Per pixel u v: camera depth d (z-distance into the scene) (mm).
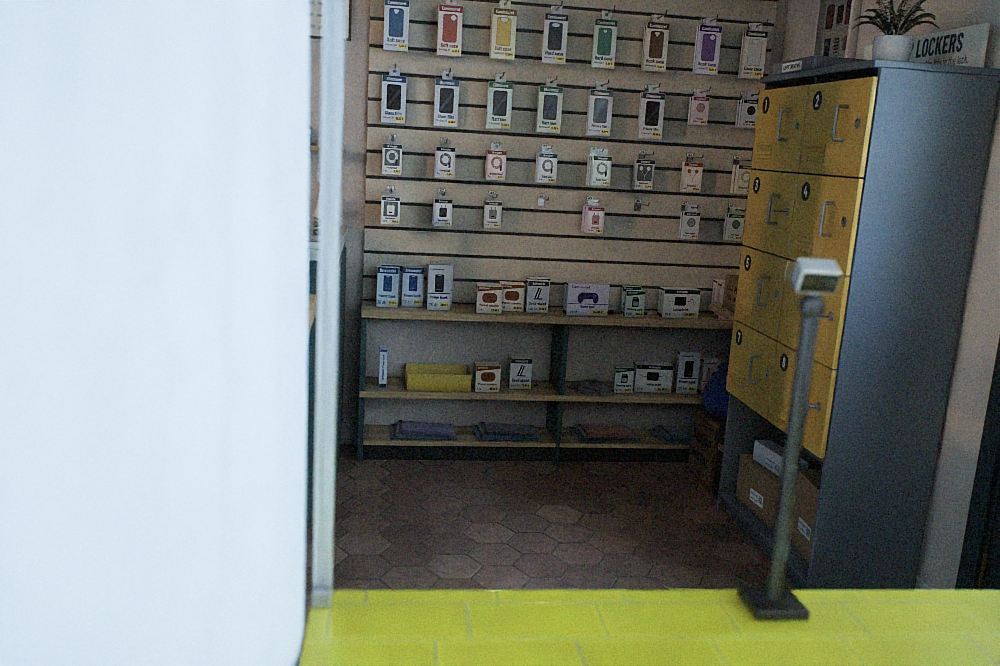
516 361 3657
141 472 354
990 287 2396
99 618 298
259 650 643
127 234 325
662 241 3777
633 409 3935
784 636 946
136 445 345
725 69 3650
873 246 2412
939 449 2589
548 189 3655
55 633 242
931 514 2617
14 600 216
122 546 330
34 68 211
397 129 3523
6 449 207
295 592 841
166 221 387
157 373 380
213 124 432
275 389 632
